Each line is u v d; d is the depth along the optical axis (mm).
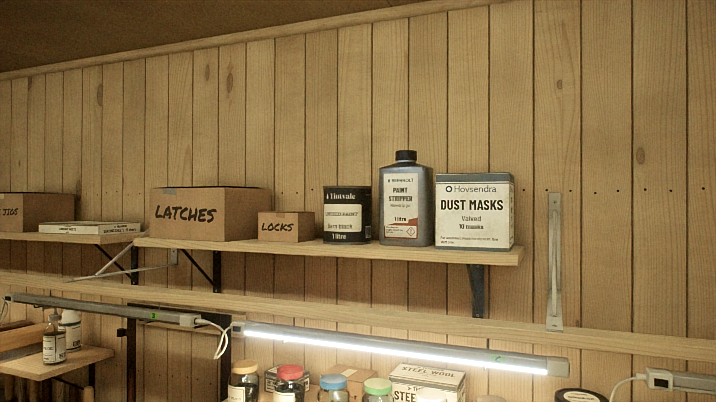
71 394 1468
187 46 1356
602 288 957
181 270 1381
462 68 1069
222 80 1327
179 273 1384
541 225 1003
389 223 997
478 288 1047
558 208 986
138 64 1451
